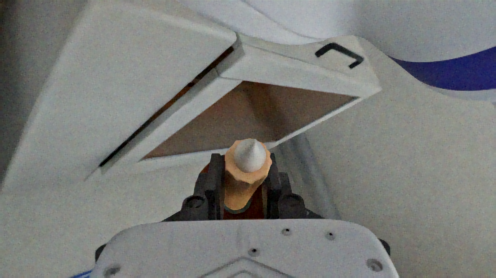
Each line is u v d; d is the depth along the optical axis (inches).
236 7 4.25
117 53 12.84
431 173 46.62
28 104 14.87
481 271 42.46
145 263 3.55
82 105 15.74
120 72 14.31
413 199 48.57
